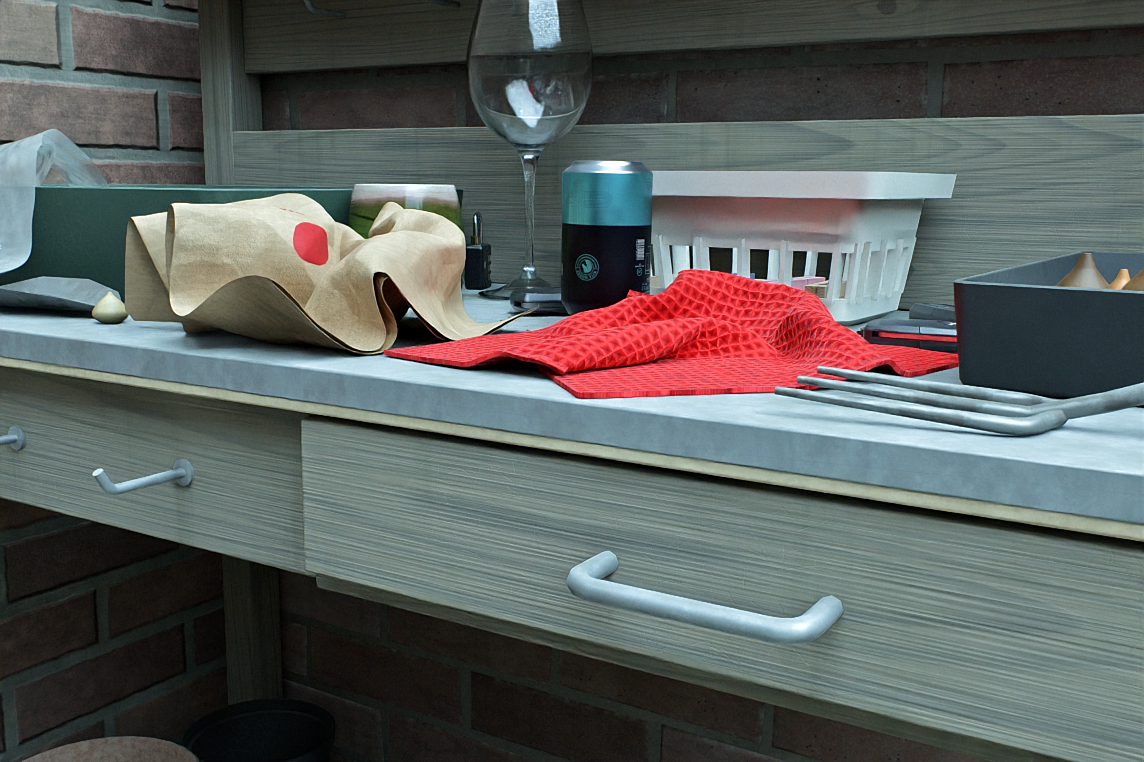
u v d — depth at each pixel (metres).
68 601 1.205
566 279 0.734
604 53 0.985
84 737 1.239
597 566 0.484
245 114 1.216
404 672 1.256
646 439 0.476
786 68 0.937
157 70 1.234
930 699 0.433
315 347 0.640
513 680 1.180
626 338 0.559
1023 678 0.414
